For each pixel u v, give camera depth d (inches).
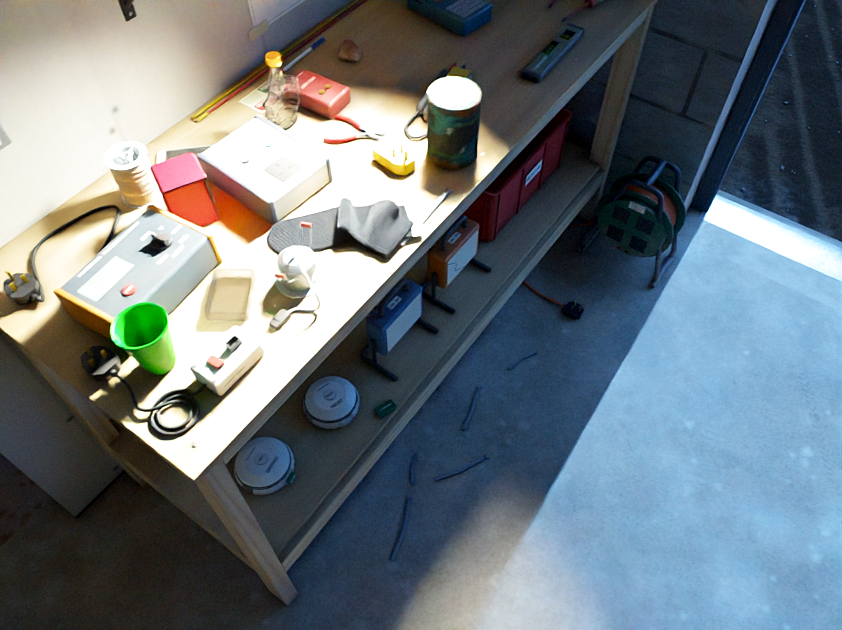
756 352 84.27
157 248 45.67
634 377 82.29
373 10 67.66
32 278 47.12
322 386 67.95
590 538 71.22
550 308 88.21
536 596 67.93
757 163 103.67
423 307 75.74
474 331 75.15
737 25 71.88
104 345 45.07
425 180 53.87
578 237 95.21
